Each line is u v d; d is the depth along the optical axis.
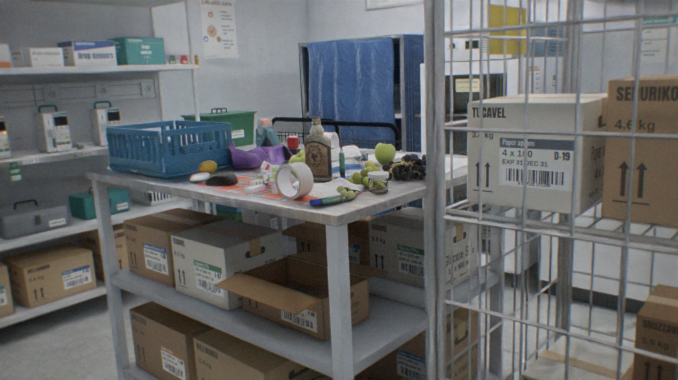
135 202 3.593
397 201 1.505
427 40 1.163
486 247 1.461
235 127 3.910
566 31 1.728
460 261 1.974
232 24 4.215
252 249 1.876
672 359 0.972
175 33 3.873
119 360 2.286
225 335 2.001
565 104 1.096
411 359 2.006
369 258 2.160
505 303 3.123
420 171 1.690
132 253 2.206
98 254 3.302
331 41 3.861
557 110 1.107
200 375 2.011
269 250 1.934
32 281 2.960
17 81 3.168
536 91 3.182
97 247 3.294
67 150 3.087
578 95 0.995
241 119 3.938
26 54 2.899
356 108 3.821
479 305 1.204
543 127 1.130
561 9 3.434
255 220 2.644
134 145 2.002
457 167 1.880
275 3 4.507
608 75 3.328
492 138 1.200
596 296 3.042
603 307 3.018
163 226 2.089
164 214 2.271
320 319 1.590
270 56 4.524
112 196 3.296
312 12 4.739
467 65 3.185
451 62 1.241
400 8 4.174
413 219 2.036
